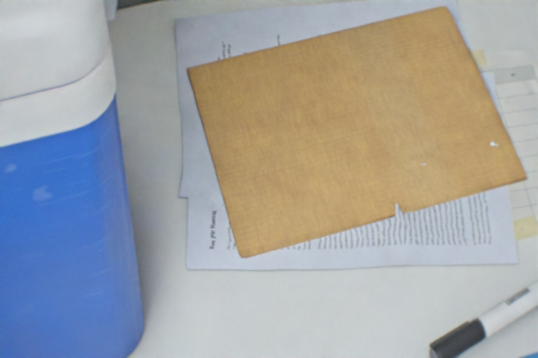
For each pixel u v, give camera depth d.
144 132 1.221
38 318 0.998
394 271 1.111
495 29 1.287
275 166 1.180
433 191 1.156
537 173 1.170
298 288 1.105
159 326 1.087
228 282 1.112
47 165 0.890
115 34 1.304
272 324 1.084
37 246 0.943
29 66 0.829
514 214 1.143
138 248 1.138
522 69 1.251
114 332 1.035
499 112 1.218
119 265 0.990
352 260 1.119
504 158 1.176
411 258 1.117
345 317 1.085
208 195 1.168
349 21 1.300
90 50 0.843
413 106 1.219
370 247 1.127
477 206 1.149
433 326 1.075
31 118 0.856
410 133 1.199
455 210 1.147
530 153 1.185
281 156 1.188
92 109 0.870
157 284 1.113
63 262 0.962
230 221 1.145
